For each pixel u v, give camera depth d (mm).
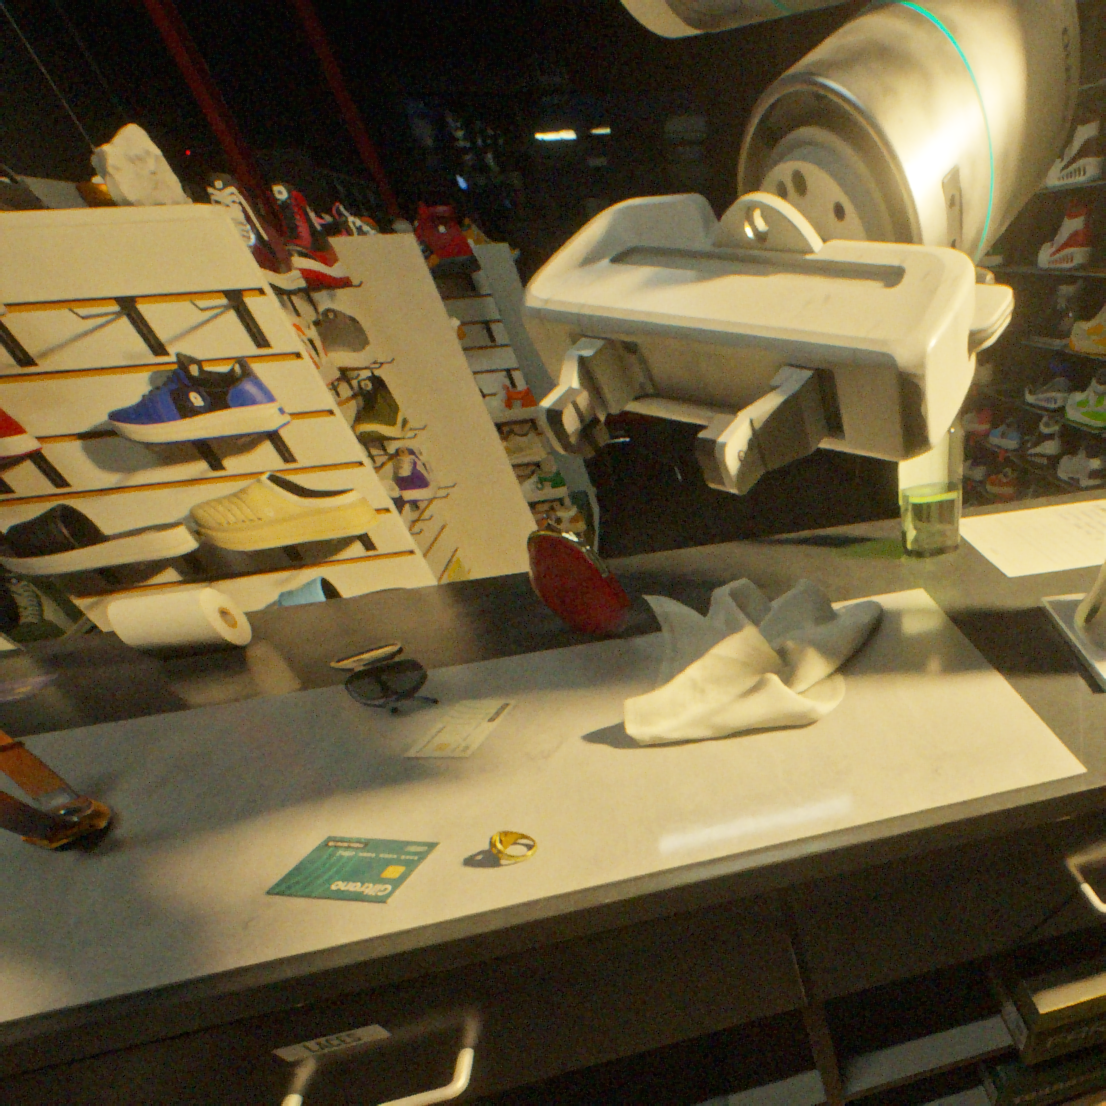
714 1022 487
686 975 435
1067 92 306
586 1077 719
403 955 343
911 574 688
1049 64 287
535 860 382
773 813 404
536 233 7825
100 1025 318
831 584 677
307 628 654
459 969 368
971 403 3388
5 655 638
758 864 376
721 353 227
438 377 1910
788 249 238
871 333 205
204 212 893
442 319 1827
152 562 1068
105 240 885
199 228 901
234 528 1059
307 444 1090
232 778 458
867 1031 760
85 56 2545
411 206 6133
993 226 302
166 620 583
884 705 492
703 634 567
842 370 210
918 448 226
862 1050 743
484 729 489
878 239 255
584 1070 725
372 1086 420
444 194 6140
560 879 370
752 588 559
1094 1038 722
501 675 555
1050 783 419
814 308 218
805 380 214
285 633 647
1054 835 445
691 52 6996
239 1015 340
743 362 233
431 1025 395
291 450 1089
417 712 515
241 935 349
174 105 2995
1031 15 273
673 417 263
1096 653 522
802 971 503
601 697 519
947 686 508
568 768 449
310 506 1076
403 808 424
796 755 449
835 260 231
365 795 437
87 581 1134
